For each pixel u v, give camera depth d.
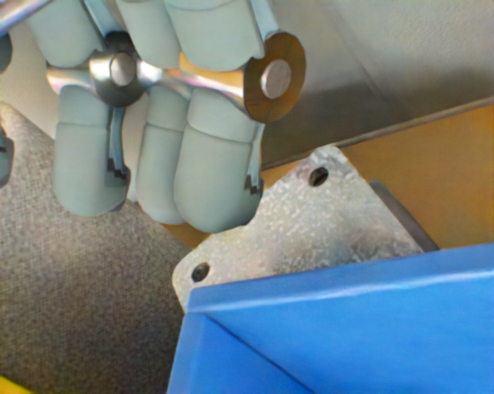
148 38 0.133
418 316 0.081
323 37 0.251
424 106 0.274
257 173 0.130
